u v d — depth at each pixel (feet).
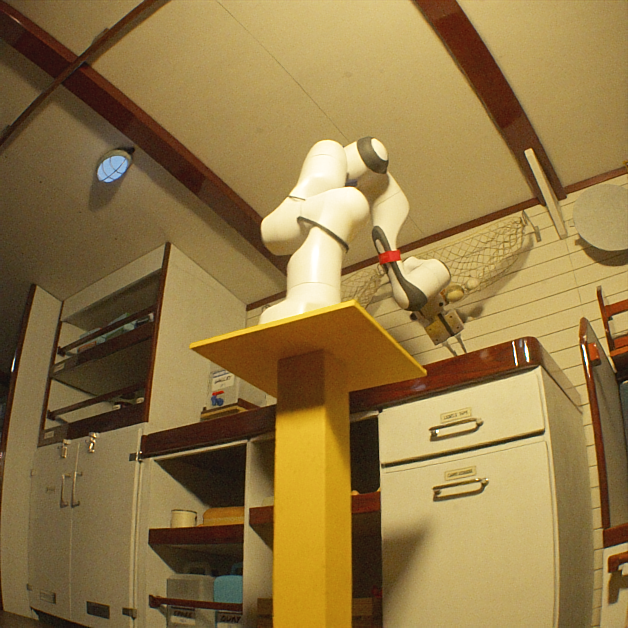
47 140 7.323
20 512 8.533
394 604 4.604
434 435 5.071
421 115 6.740
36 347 9.901
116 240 9.094
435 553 4.605
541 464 4.381
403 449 5.211
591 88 5.981
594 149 6.708
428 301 5.714
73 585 7.224
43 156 7.582
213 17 5.771
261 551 6.013
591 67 5.735
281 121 7.009
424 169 7.424
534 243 7.309
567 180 7.198
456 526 4.602
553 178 7.006
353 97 6.627
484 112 6.575
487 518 4.469
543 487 4.290
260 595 5.768
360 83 6.451
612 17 5.052
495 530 4.381
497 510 4.447
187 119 7.045
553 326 6.725
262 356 3.737
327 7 5.623
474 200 7.736
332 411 3.538
